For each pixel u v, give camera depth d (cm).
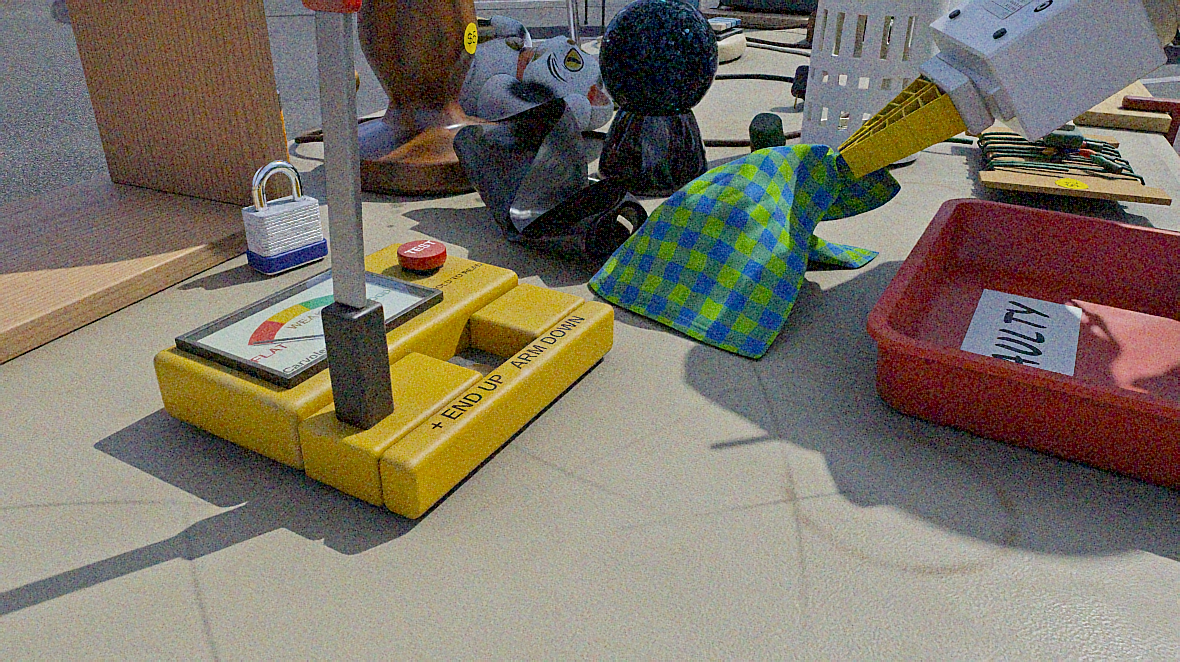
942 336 42.6
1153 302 46.7
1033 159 67.2
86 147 346.9
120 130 56.4
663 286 44.2
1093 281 48.3
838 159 45.3
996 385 33.2
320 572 27.4
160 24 51.1
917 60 66.9
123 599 26.2
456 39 61.2
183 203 55.2
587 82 73.5
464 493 31.2
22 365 39.1
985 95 39.7
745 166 44.9
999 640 25.3
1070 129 65.8
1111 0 36.2
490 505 30.6
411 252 40.3
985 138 72.2
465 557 28.2
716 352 41.3
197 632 25.1
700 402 37.2
